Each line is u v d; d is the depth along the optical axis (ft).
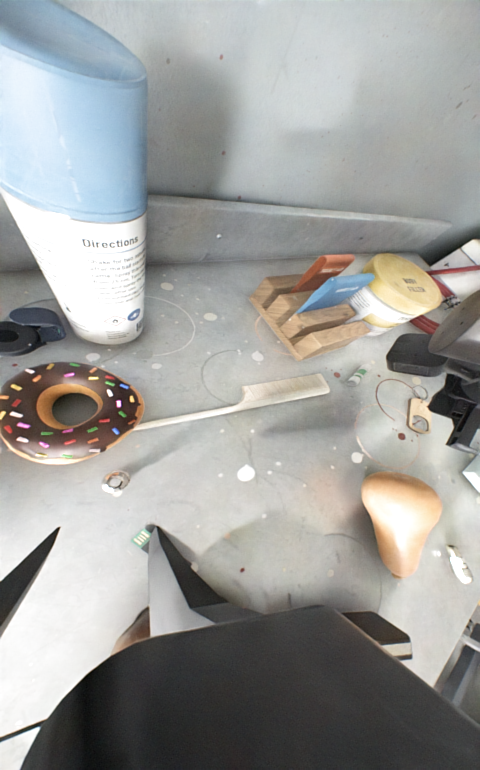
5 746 0.427
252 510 0.733
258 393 0.891
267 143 0.795
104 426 0.566
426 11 0.629
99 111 0.263
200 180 0.828
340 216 1.187
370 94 0.772
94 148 0.290
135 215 0.402
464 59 0.779
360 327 1.044
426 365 0.713
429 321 1.546
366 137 0.914
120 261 0.468
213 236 0.986
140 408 0.658
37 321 0.622
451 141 1.099
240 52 0.571
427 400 1.250
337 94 0.735
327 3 0.549
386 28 0.631
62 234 0.387
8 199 0.358
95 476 0.636
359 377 1.083
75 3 0.433
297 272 1.333
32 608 0.504
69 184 0.319
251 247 1.146
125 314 0.647
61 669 0.484
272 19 0.540
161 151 0.702
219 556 0.655
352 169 1.035
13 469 0.586
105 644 0.518
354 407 1.054
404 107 0.857
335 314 1.022
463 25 0.690
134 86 0.268
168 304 0.947
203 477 0.725
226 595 0.625
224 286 1.094
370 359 1.231
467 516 1.014
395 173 1.158
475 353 0.531
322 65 0.654
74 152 0.288
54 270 0.475
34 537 0.549
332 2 0.551
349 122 0.833
